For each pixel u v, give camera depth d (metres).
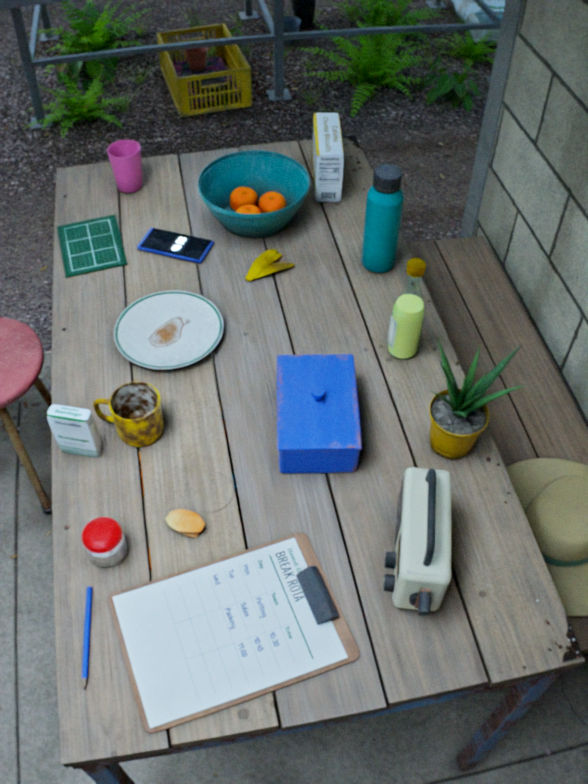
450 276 2.036
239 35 3.875
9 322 1.888
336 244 1.663
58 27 3.966
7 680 1.775
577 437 1.706
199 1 4.174
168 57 3.304
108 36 3.625
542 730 1.714
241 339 1.471
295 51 3.766
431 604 1.098
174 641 1.090
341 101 3.445
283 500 1.248
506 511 1.238
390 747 1.694
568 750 1.684
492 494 1.258
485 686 1.086
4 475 2.146
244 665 1.070
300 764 1.669
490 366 1.836
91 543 1.127
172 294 1.525
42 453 2.196
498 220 2.104
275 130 3.269
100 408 1.363
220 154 1.867
